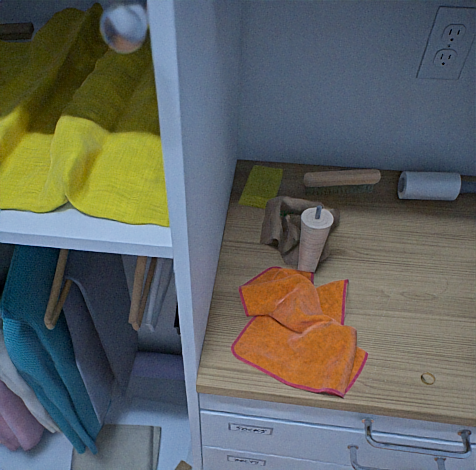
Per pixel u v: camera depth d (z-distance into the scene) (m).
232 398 0.745
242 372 0.716
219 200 0.773
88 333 1.064
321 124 0.962
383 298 0.799
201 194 0.561
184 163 0.432
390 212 0.931
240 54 0.872
